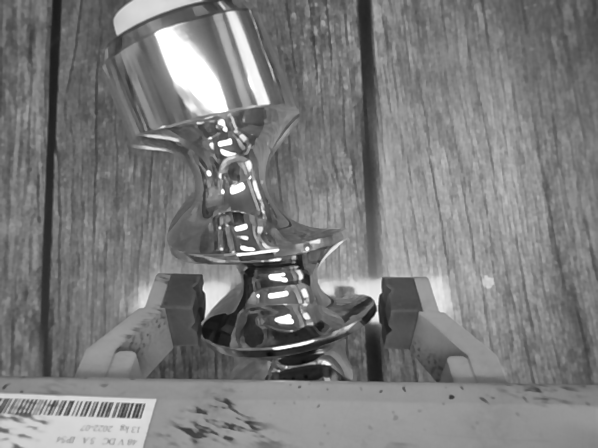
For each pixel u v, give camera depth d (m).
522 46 0.263
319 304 0.149
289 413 0.105
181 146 0.140
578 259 0.247
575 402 0.108
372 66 0.262
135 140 0.134
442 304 0.244
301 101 0.259
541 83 0.260
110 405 0.106
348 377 0.156
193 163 0.146
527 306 0.244
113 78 0.129
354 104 0.259
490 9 0.266
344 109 0.259
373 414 0.105
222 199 0.144
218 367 0.240
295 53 0.263
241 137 0.137
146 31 0.119
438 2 0.267
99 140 0.256
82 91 0.260
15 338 0.243
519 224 0.250
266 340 0.136
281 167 0.254
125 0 0.267
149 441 0.100
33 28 0.265
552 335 0.242
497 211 0.251
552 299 0.245
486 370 0.124
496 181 0.253
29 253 0.248
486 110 0.258
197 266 0.247
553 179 0.253
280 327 0.140
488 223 0.250
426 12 0.266
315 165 0.254
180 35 0.119
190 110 0.122
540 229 0.250
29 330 0.243
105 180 0.254
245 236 0.135
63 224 0.250
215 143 0.136
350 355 0.241
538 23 0.265
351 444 0.100
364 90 0.260
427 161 0.255
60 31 0.265
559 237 0.249
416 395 0.110
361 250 0.248
